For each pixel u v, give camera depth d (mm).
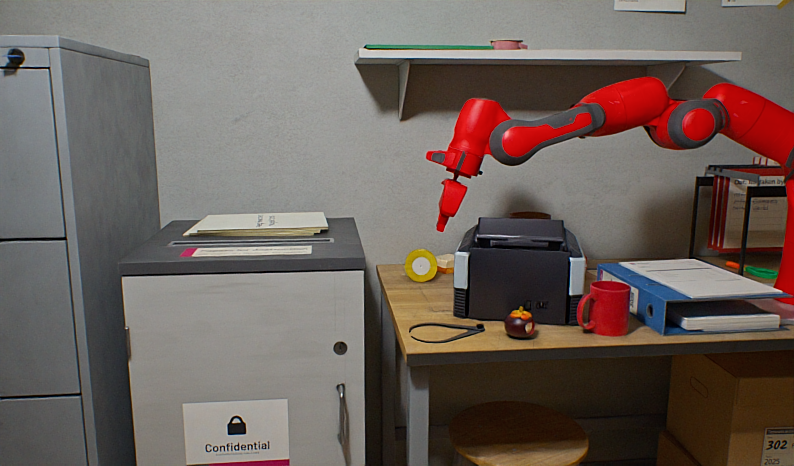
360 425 1353
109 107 1411
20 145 1169
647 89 1433
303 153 1852
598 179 1960
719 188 1890
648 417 2049
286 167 1855
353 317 1307
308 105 1829
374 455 2053
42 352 1244
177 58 1768
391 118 1860
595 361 2073
